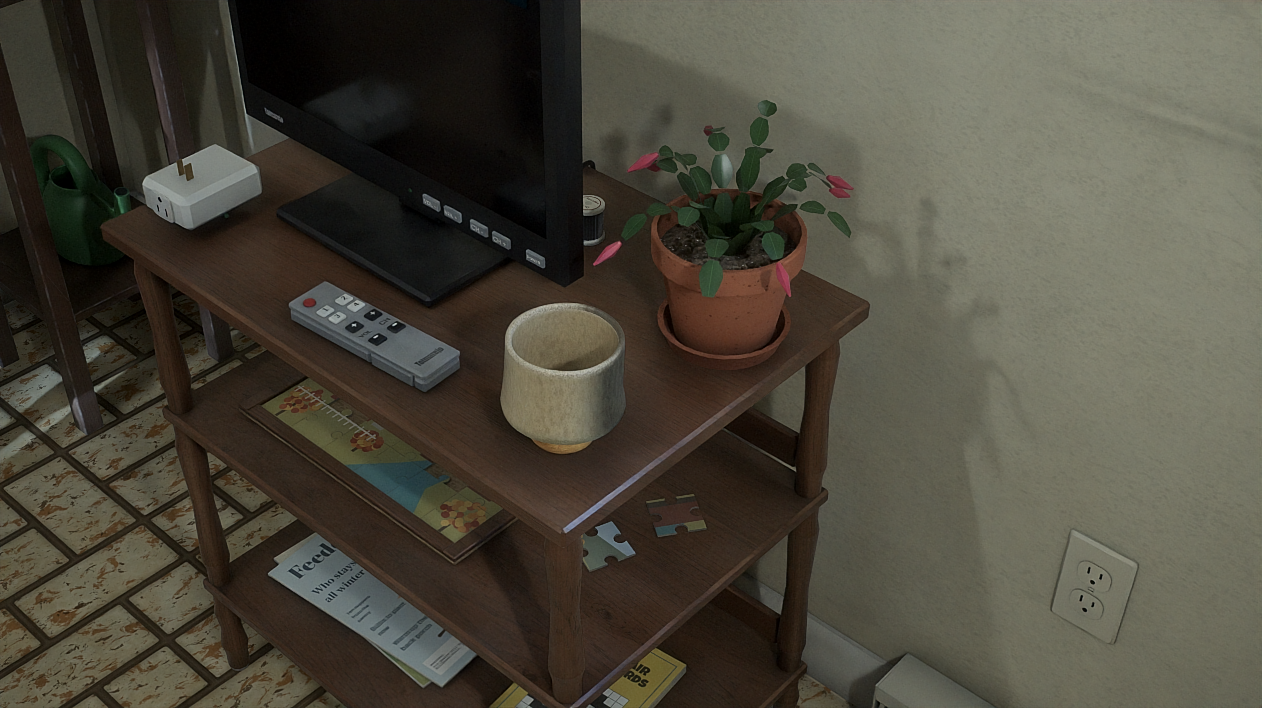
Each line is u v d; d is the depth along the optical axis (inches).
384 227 56.22
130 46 91.16
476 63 48.26
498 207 51.05
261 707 70.66
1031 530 58.67
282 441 60.99
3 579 76.95
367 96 53.36
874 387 60.96
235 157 57.22
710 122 60.39
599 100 64.34
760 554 56.73
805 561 60.76
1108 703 60.15
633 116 63.34
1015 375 55.62
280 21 54.98
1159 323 50.32
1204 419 50.85
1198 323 49.30
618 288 54.07
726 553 56.31
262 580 68.99
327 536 57.16
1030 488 57.69
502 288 54.01
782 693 64.55
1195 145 46.46
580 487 45.85
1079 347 53.03
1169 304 49.72
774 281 47.98
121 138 97.42
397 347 49.96
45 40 90.44
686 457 60.51
